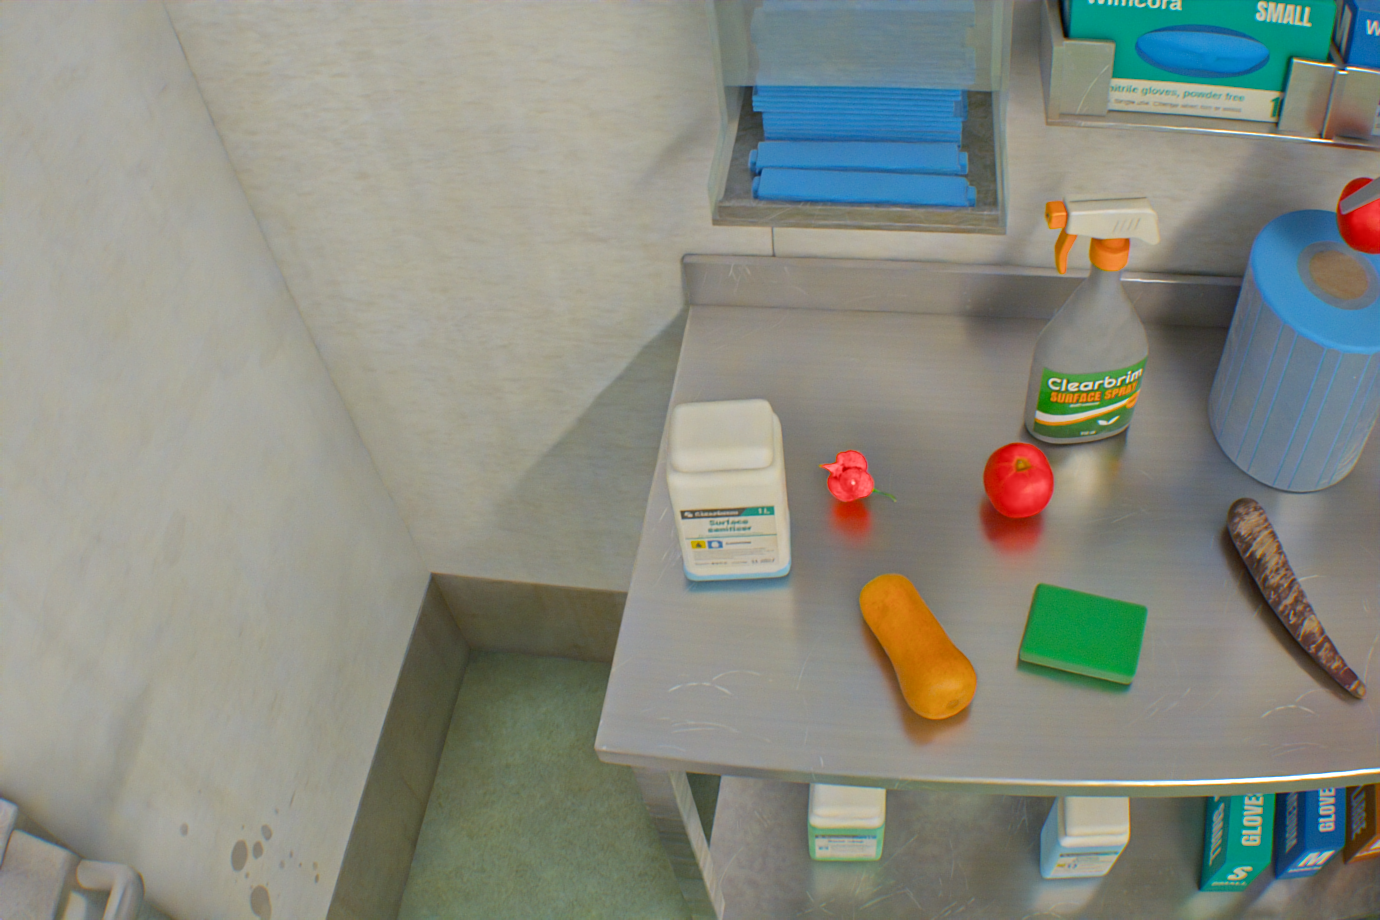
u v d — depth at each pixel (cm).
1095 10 82.6
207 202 117.8
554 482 155.9
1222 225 104.4
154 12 105.3
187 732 115.4
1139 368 98.8
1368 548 92.4
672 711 94.0
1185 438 104.0
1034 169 104.5
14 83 86.5
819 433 110.7
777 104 90.8
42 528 93.3
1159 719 86.5
